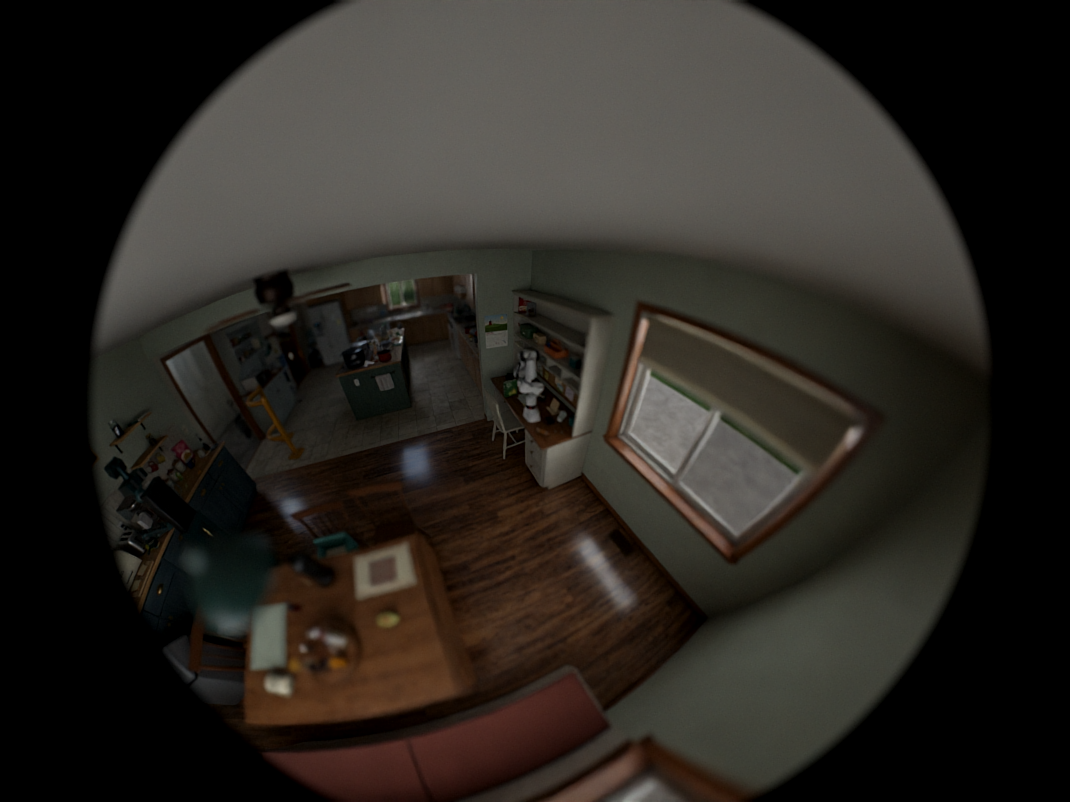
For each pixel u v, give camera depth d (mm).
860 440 481
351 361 2909
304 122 61
